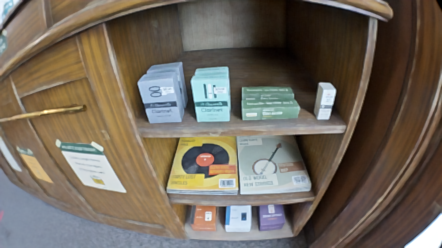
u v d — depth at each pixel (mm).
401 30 192
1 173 1089
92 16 202
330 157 416
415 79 172
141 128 389
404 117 214
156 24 508
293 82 498
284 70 568
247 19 722
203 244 778
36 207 866
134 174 457
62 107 330
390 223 272
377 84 319
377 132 332
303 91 456
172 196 551
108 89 313
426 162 180
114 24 303
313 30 455
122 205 610
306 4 459
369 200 311
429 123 152
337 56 349
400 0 157
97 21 217
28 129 409
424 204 166
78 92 336
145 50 453
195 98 358
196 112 417
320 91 338
